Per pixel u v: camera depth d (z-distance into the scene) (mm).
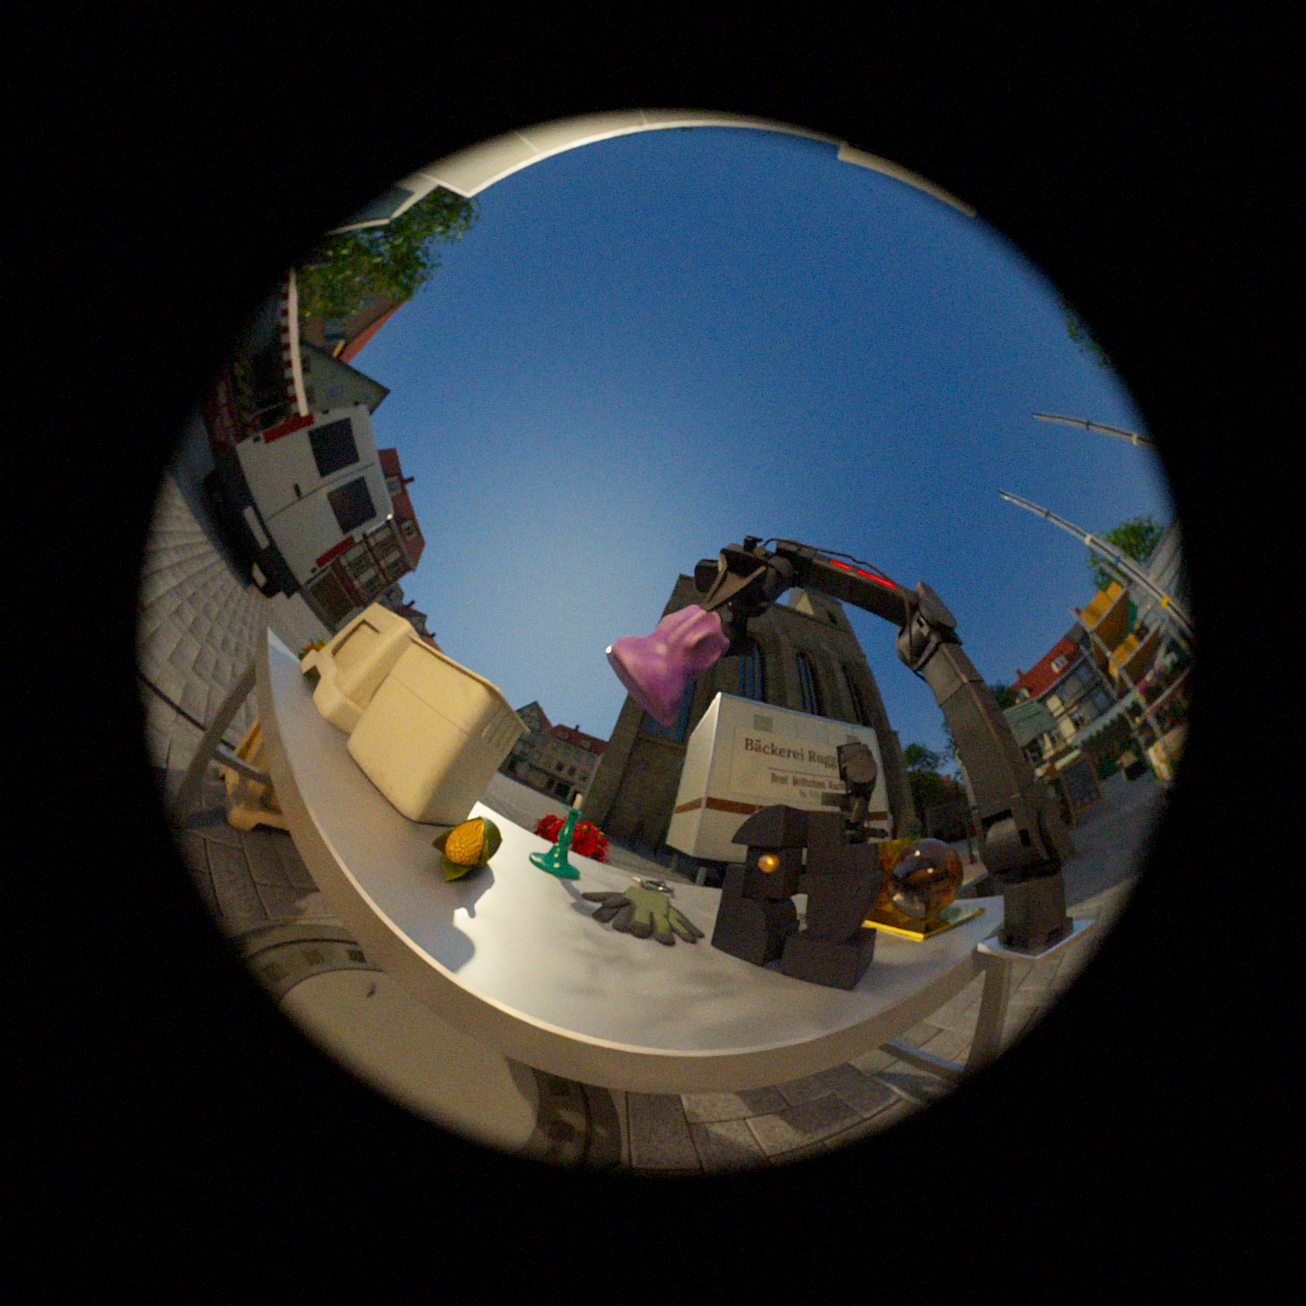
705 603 229
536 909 137
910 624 205
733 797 2384
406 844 105
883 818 2106
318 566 1040
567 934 114
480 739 277
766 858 193
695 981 78
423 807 170
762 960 100
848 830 289
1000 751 73
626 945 123
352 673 217
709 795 2383
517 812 3284
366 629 302
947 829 5701
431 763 198
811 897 129
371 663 252
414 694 238
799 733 3046
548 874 250
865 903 90
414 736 207
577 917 153
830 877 132
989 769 79
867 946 63
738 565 249
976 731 106
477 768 279
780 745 2885
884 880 182
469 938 55
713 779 2519
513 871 202
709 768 2592
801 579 346
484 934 67
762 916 140
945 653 162
